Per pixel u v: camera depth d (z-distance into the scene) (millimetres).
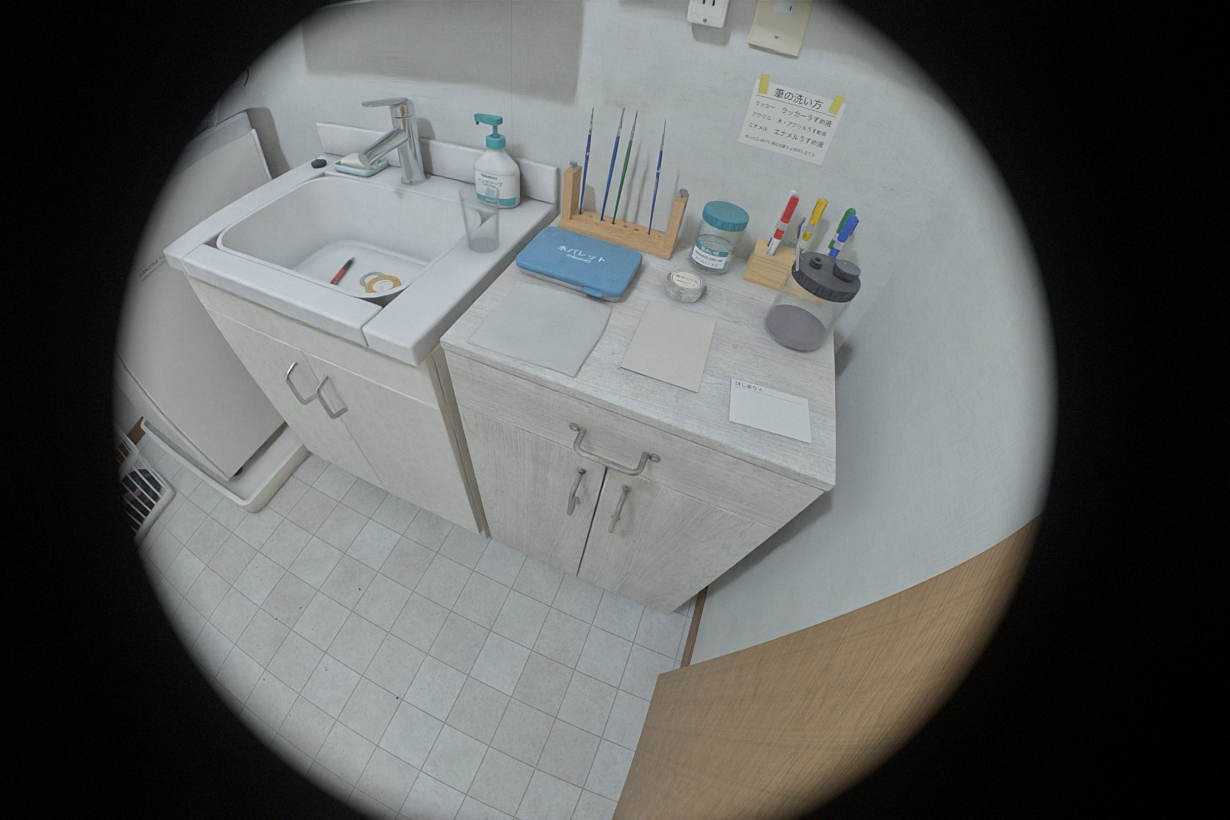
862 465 536
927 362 460
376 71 694
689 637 995
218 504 1092
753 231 676
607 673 949
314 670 875
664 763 637
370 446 890
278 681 843
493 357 503
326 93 761
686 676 742
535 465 667
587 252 625
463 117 712
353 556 1059
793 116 531
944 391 410
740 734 447
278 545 1048
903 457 448
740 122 565
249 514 1089
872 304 673
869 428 552
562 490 697
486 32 589
